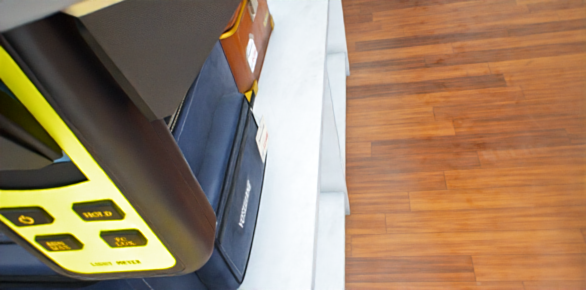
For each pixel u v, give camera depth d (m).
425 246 1.150
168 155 0.102
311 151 0.677
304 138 0.698
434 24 1.783
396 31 1.796
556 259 1.068
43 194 0.097
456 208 1.208
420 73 1.601
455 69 1.582
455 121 1.418
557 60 1.522
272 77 0.817
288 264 0.557
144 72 0.069
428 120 1.442
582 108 1.363
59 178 0.094
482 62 1.582
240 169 0.524
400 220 1.214
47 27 0.066
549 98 1.413
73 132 0.081
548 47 1.574
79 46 0.071
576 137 1.295
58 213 0.103
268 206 0.622
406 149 1.377
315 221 0.594
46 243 0.112
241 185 0.524
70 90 0.074
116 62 0.063
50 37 0.067
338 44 1.563
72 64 0.071
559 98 1.406
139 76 0.069
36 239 0.111
